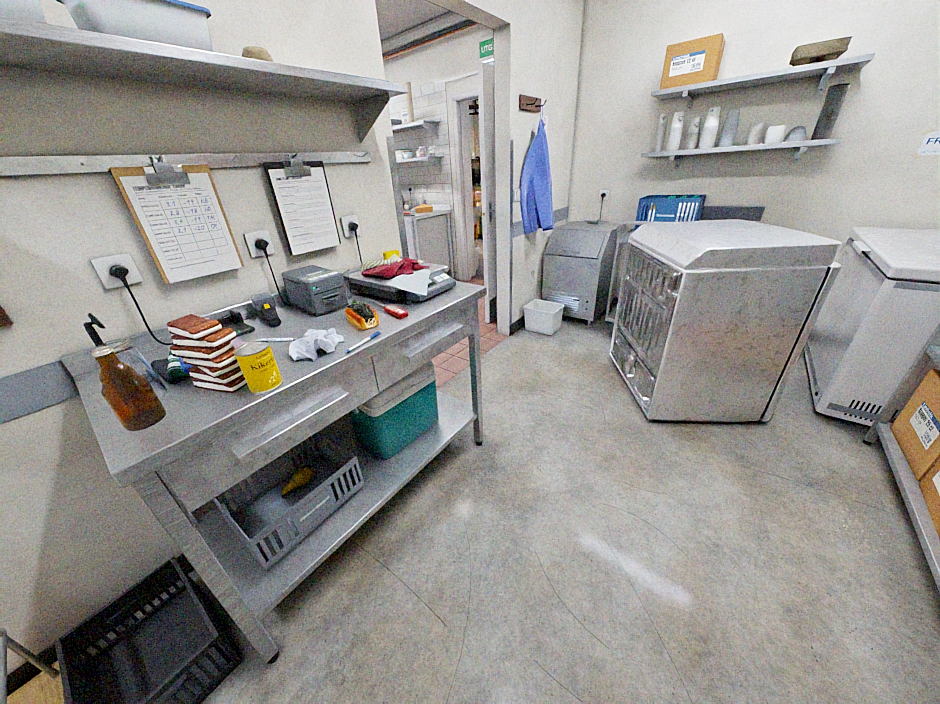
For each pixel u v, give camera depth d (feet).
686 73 7.248
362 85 3.710
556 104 8.679
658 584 3.876
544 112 8.324
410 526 4.710
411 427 5.012
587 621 3.610
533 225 8.762
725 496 4.804
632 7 8.031
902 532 4.210
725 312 5.064
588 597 3.807
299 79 3.295
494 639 3.524
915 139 6.352
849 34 6.344
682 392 5.783
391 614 3.785
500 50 6.888
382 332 3.499
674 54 7.243
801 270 4.681
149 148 3.142
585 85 9.221
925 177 6.450
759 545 4.184
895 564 3.900
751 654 3.289
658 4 7.743
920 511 3.970
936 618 3.442
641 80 8.456
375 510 4.187
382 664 3.404
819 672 3.147
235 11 3.380
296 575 3.504
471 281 14.686
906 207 6.725
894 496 4.639
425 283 4.282
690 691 3.091
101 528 3.548
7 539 3.043
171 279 3.401
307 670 3.400
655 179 9.085
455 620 3.695
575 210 10.693
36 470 3.079
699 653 3.321
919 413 4.609
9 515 3.017
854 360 5.420
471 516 4.785
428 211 13.333
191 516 4.024
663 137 8.312
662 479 5.123
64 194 2.819
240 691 3.292
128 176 2.995
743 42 7.183
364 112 4.482
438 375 8.131
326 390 3.116
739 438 5.747
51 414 3.067
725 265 4.797
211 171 3.539
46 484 3.151
